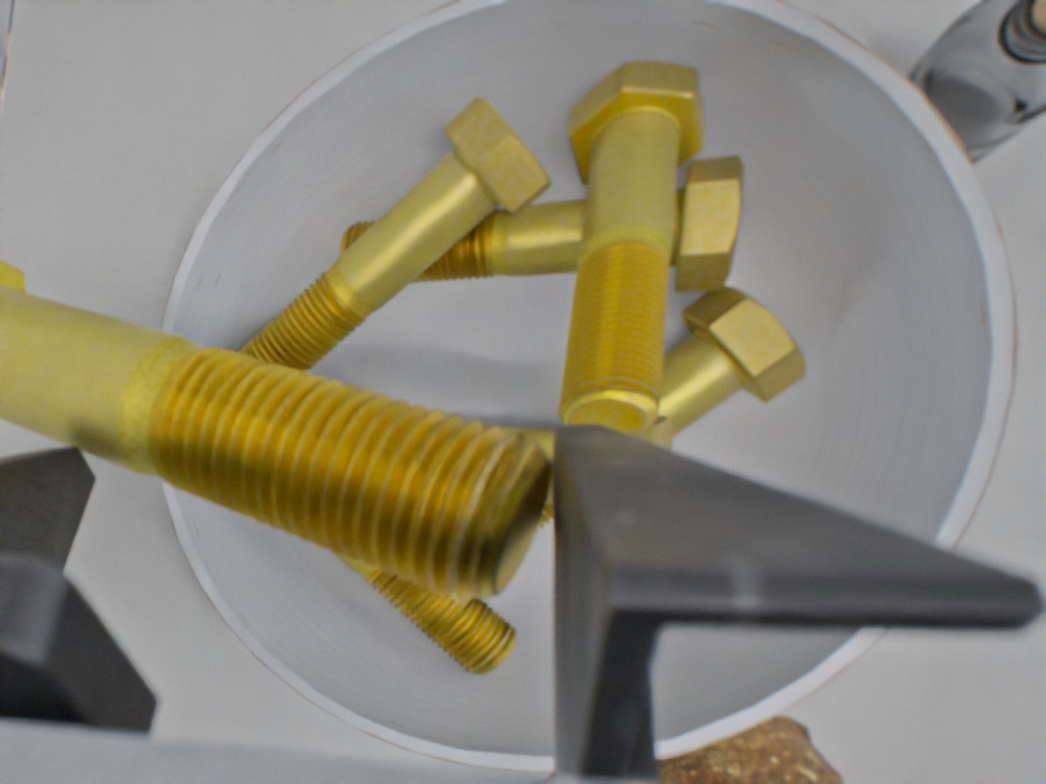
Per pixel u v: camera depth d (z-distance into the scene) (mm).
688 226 296
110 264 454
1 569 58
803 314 320
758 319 297
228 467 140
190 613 453
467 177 309
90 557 474
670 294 345
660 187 279
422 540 124
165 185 438
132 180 445
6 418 177
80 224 459
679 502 66
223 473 144
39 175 466
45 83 460
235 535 385
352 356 397
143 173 442
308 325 349
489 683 361
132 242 448
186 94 429
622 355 249
